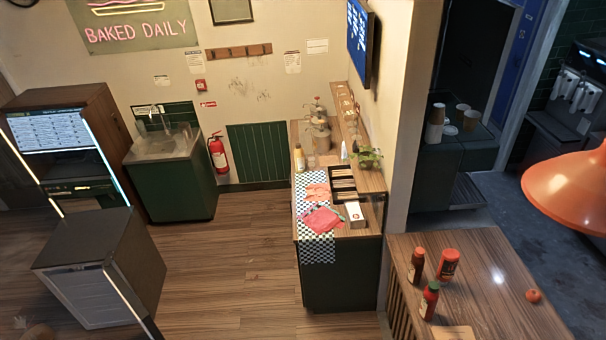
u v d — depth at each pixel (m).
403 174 1.856
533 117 3.286
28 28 2.881
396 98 1.659
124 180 3.276
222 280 3.069
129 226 2.581
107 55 3.026
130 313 2.726
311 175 2.683
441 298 1.780
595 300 2.635
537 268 2.888
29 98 2.950
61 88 3.075
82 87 3.051
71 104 2.811
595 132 2.830
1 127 2.810
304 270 2.380
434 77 3.197
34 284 3.232
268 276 3.058
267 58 3.061
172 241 3.499
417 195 2.102
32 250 3.582
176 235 3.560
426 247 2.042
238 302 2.881
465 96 2.688
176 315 2.840
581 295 2.674
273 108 3.369
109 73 3.126
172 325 2.774
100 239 2.444
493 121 4.671
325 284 2.487
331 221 2.238
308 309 2.774
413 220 2.220
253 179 3.911
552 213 0.831
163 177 3.221
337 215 2.295
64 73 3.122
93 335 2.772
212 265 3.211
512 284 1.808
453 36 2.806
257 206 3.799
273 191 3.977
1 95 3.246
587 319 2.529
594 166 0.803
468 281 1.843
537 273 2.852
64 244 2.438
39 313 2.980
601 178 0.787
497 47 2.221
